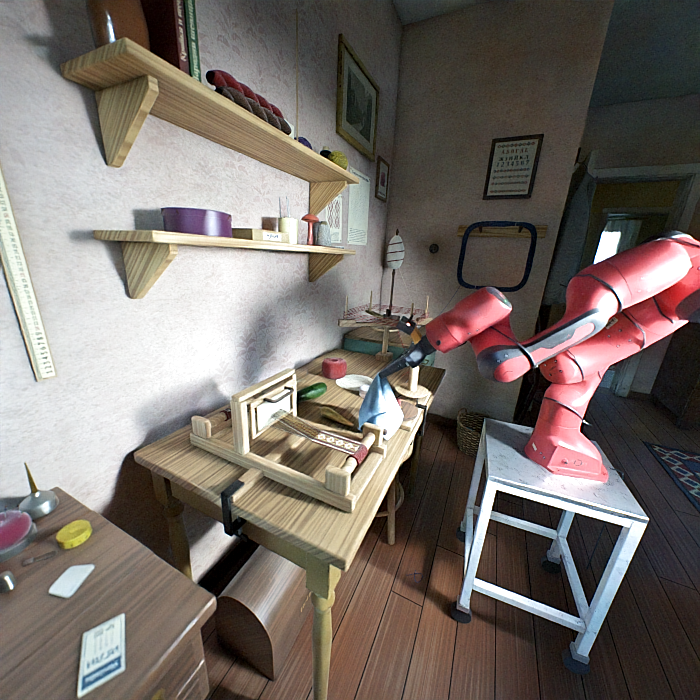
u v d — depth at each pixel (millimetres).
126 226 690
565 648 1026
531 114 1677
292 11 1025
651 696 920
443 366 2257
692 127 2432
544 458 940
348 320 1415
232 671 929
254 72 930
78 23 562
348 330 1895
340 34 1270
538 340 617
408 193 2058
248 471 695
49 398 619
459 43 1735
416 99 1898
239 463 732
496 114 1744
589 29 1500
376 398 831
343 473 600
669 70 2121
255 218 1038
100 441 720
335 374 1253
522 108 1687
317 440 721
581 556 1356
